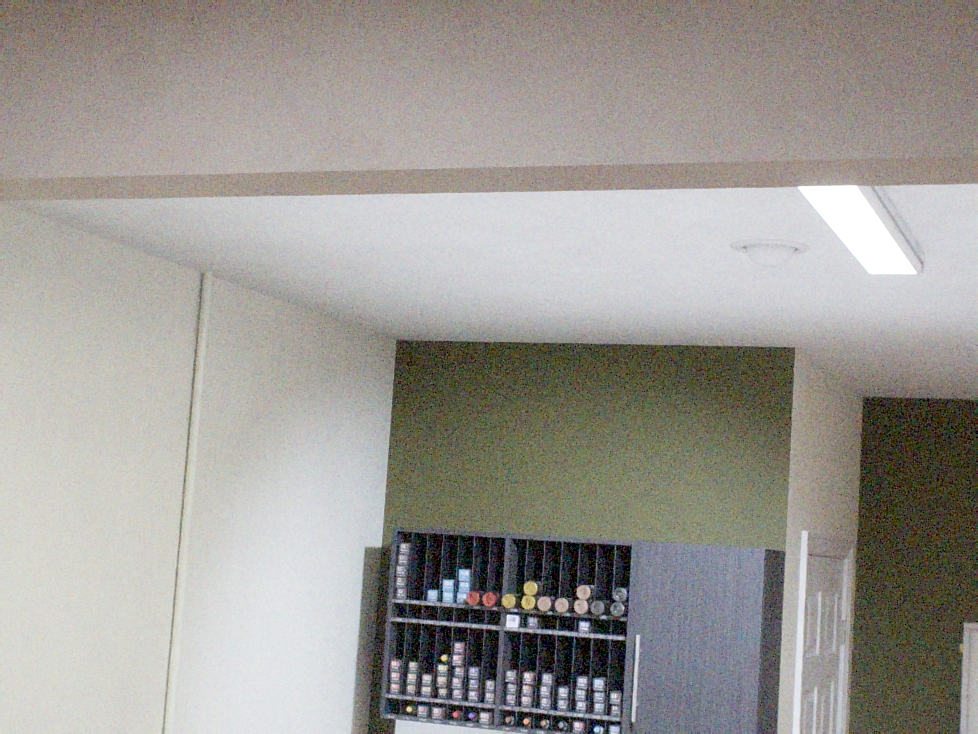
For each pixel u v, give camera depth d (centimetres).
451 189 198.2
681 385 547.8
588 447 556.4
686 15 179.7
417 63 190.5
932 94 169.2
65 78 207.8
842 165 174.2
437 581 550.3
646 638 510.0
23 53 210.6
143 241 422.6
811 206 311.0
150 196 214.1
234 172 197.3
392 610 543.8
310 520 528.9
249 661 494.7
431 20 190.6
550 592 533.6
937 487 650.8
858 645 653.8
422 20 191.0
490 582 535.1
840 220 320.6
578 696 519.3
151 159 201.7
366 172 192.2
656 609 510.0
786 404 534.7
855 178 179.4
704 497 540.3
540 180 190.4
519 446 565.2
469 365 575.4
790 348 536.5
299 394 520.3
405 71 190.9
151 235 413.4
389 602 543.8
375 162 190.8
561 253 400.6
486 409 571.1
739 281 422.6
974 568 642.0
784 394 535.3
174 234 409.9
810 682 574.6
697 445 543.3
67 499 409.5
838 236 335.9
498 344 572.6
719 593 503.7
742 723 496.4
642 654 509.8
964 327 472.6
